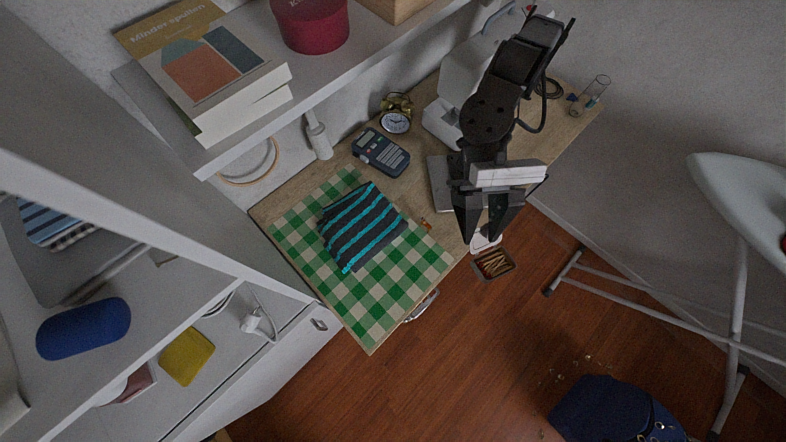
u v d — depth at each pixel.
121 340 0.323
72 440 0.516
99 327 0.293
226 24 0.380
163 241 0.222
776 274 1.013
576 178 1.361
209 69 0.346
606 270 1.537
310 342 0.969
